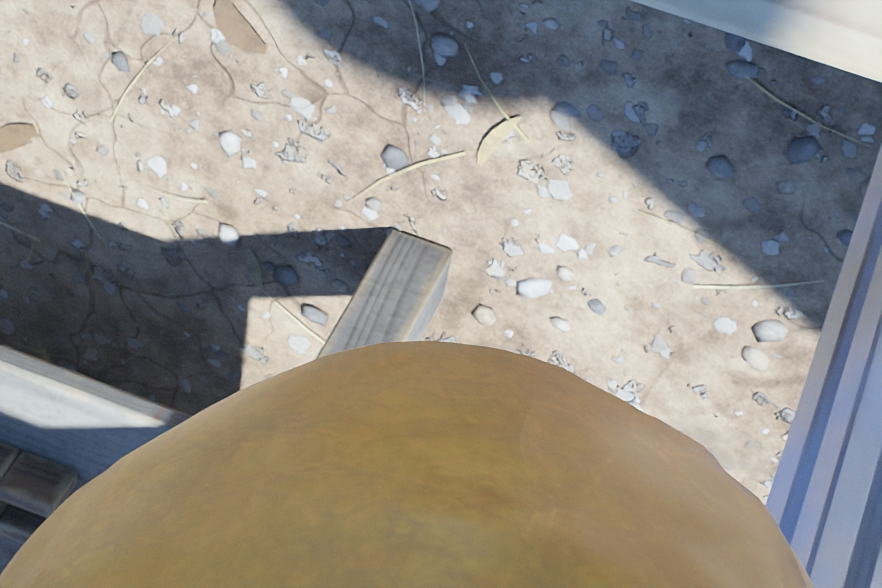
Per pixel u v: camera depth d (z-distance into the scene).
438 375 0.141
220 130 1.510
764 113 1.326
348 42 1.412
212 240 1.591
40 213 1.641
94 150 1.571
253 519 0.127
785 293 1.418
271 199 1.538
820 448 0.730
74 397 1.413
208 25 1.447
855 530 0.697
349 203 1.512
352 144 1.473
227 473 0.133
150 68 1.494
